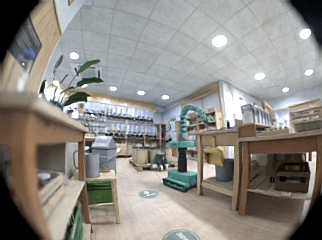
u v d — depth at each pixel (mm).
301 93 3498
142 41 2130
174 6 1355
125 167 3035
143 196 1378
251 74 3110
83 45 1966
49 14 410
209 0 1183
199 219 849
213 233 630
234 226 653
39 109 157
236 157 999
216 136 1277
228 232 602
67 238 362
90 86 3958
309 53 1425
